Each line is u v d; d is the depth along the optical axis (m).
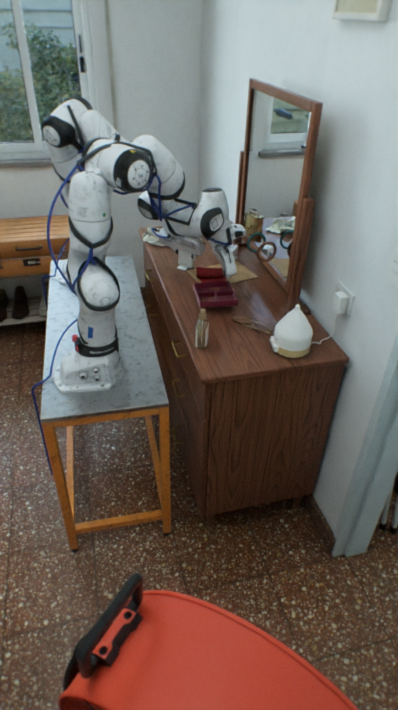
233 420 1.536
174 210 1.538
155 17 2.468
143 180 1.218
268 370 1.430
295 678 0.829
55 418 1.413
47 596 1.668
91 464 2.151
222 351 1.498
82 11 2.401
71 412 1.428
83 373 1.485
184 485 2.068
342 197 1.442
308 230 1.514
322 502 1.853
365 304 1.396
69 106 1.649
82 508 1.962
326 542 1.836
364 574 1.759
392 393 1.348
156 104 2.700
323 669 1.502
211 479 1.679
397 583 1.734
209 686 0.805
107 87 2.592
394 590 1.713
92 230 1.255
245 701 0.789
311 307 1.732
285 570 1.765
